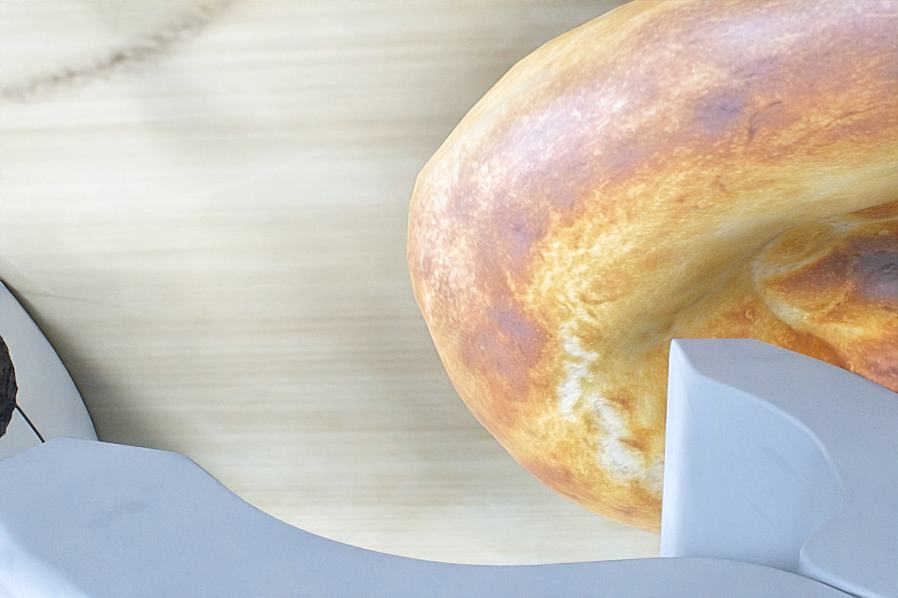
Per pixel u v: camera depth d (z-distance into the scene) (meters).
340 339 0.455
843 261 0.392
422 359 0.460
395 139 0.388
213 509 0.180
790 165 0.316
